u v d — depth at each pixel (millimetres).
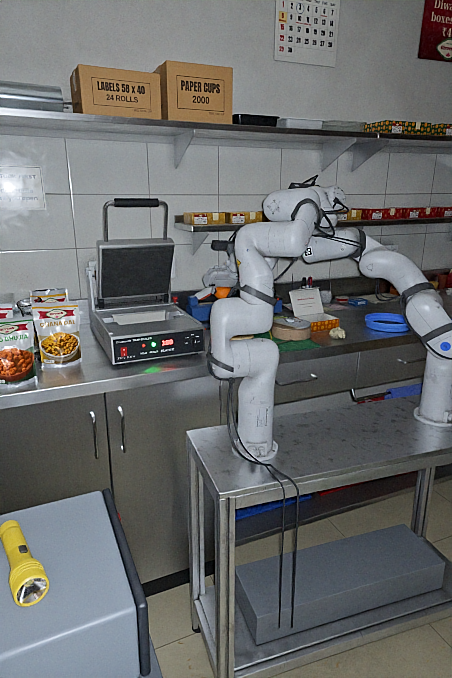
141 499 1521
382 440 1331
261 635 1355
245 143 1992
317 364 1662
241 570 1490
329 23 1995
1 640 597
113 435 1418
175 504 1580
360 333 1787
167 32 1758
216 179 1978
